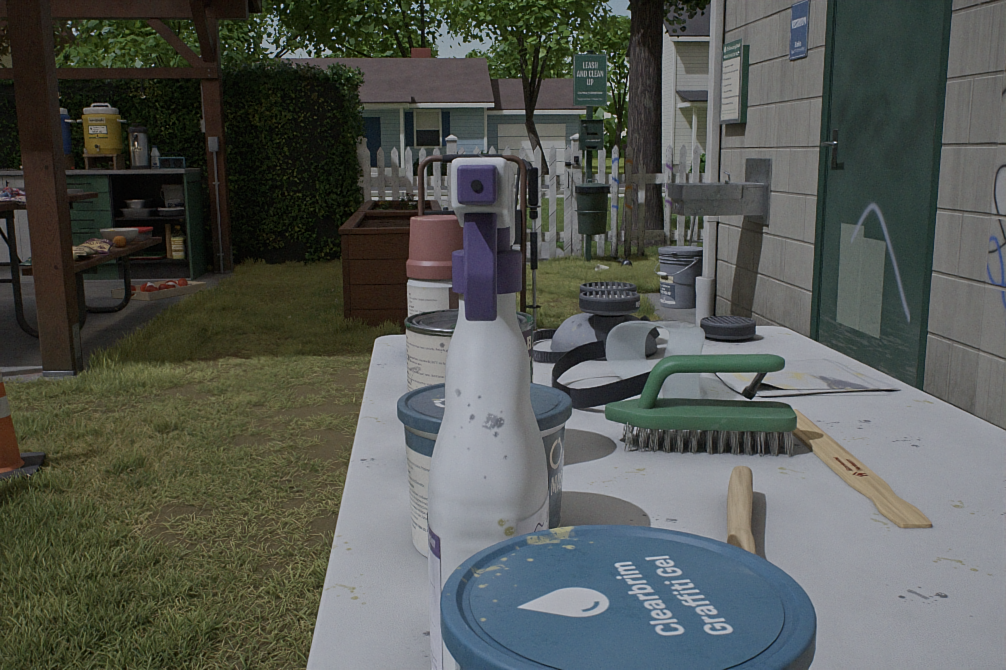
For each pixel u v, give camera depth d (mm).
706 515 697
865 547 638
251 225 8677
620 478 778
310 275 7891
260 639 2009
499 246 444
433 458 450
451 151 8641
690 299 6197
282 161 8613
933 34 3145
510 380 441
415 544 640
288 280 7736
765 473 786
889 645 512
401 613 553
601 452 845
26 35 4178
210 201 8160
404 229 5367
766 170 4590
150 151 8501
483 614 294
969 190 2936
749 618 289
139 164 7678
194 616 2102
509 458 429
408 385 797
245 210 8657
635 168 9879
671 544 344
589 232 8374
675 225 12669
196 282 7275
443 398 648
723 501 725
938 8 3111
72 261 4485
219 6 7878
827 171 3980
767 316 4659
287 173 8636
